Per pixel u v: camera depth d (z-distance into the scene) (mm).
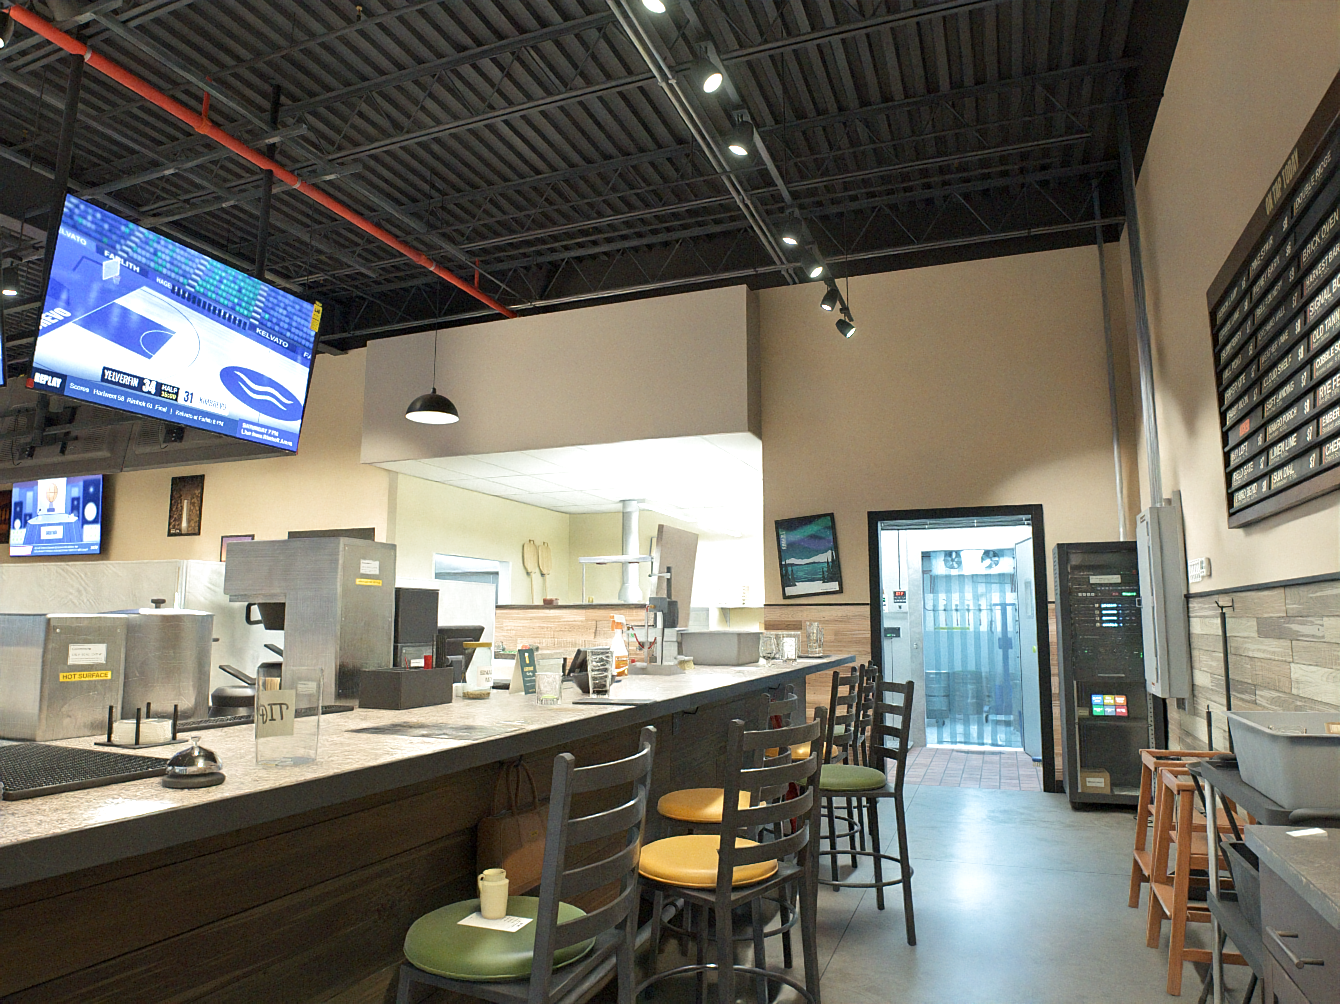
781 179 4453
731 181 6962
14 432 6268
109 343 4161
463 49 5301
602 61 5432
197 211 6178
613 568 12473
